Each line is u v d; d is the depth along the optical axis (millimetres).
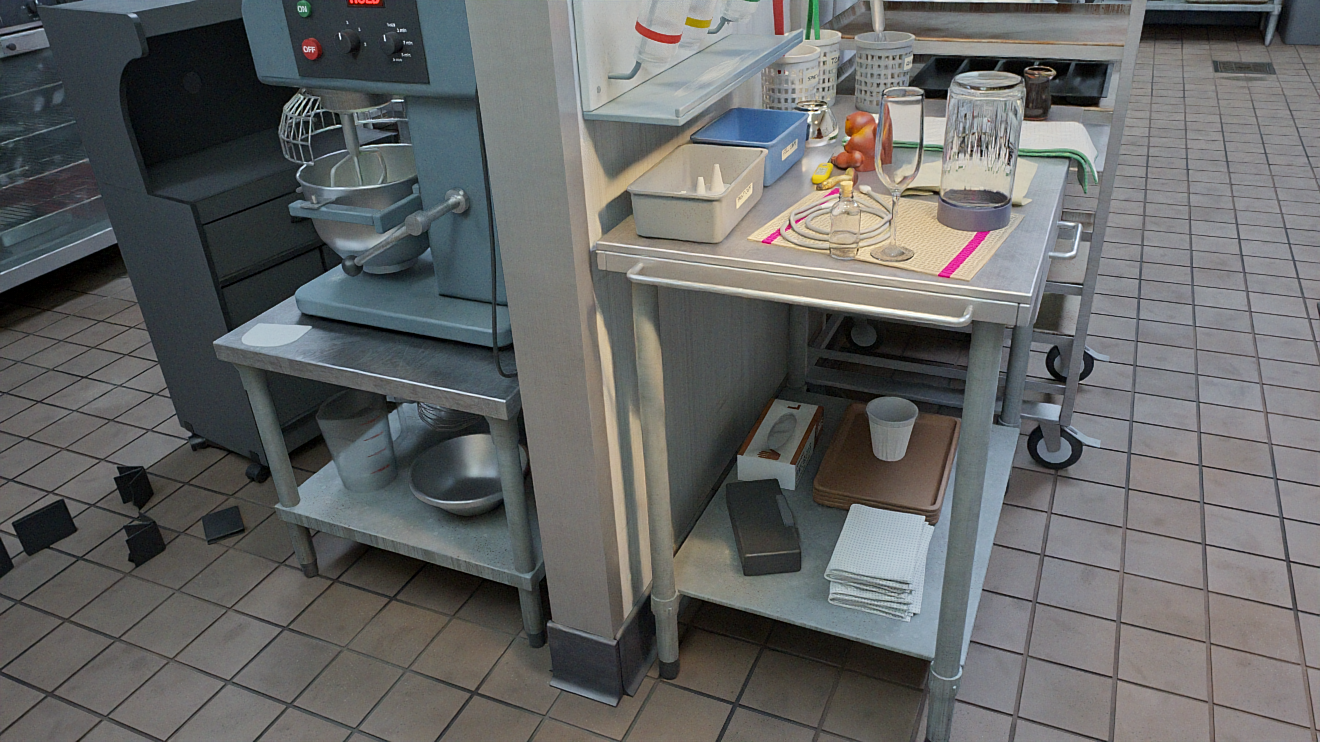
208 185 2267
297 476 2533
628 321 1618
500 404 1636
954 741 1706
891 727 1740
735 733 1747
